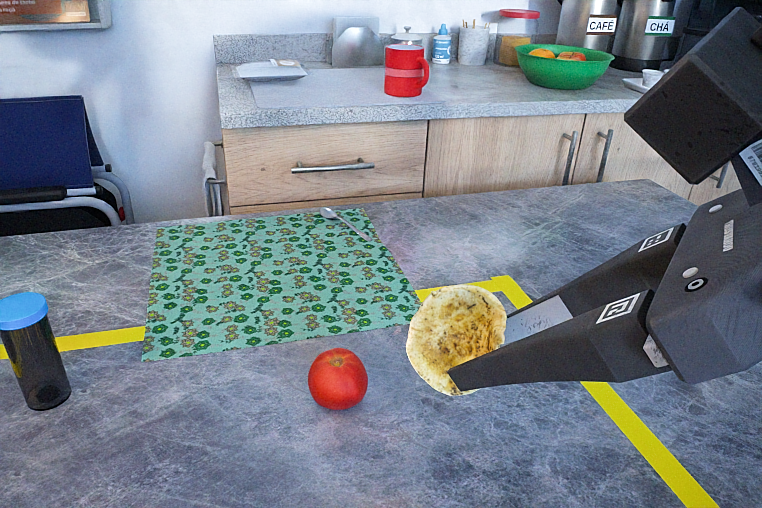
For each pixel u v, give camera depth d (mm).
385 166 1169
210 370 620
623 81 1316
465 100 1140
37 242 862
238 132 1053
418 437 545
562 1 1577
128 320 694
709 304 178
